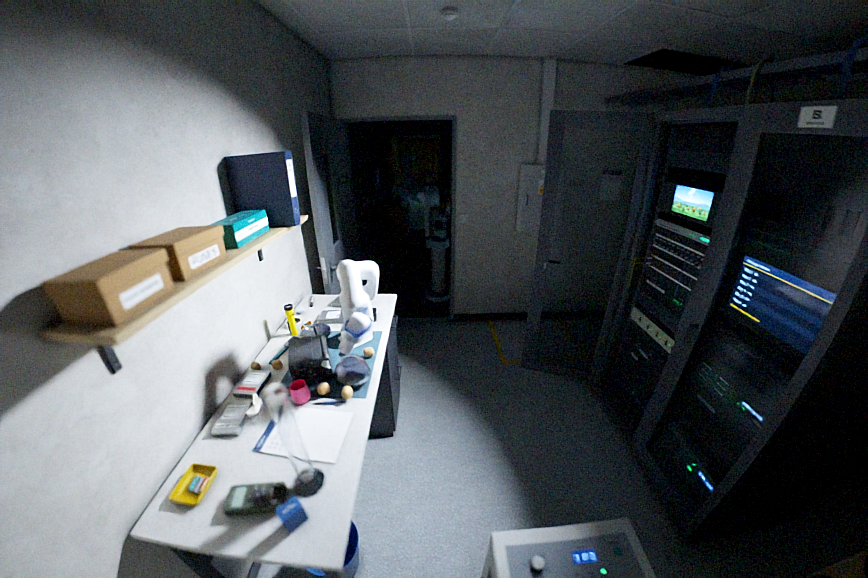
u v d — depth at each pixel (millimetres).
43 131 495
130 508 670
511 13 1534
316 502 779
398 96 2489
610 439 1882
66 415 546
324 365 1225
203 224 1064
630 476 1622
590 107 2498
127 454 693
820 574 457
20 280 469
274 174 1200
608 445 1841
